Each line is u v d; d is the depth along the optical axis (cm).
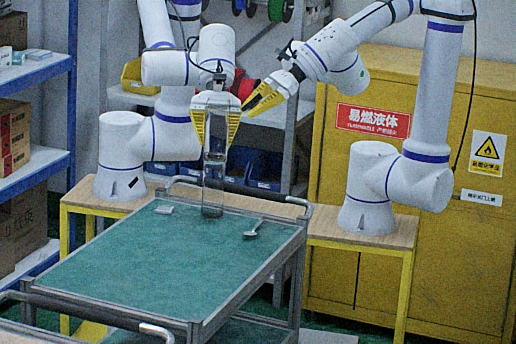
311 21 450.6
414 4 348.5
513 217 422.6
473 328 442.0
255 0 462.0
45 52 470.0
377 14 336.9
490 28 452.2
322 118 440.5
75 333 415.8
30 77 444.4
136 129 384.6
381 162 366.1
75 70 477.2
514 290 430.8
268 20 487.8
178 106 383.7
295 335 344.3
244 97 464.4
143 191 393.2
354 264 453.6
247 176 476.9
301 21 438.4
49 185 557.3
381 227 373.0
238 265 302.5
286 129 454.3
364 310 458.0
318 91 437.8
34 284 281.1
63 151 490.3
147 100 475.1
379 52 454.4
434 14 346.1
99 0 516.4
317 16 456.9
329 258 457.1
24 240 482.4
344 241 369.8
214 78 301.0
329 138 441.8
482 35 454.3
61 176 553.0
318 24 479.8
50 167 472.5
